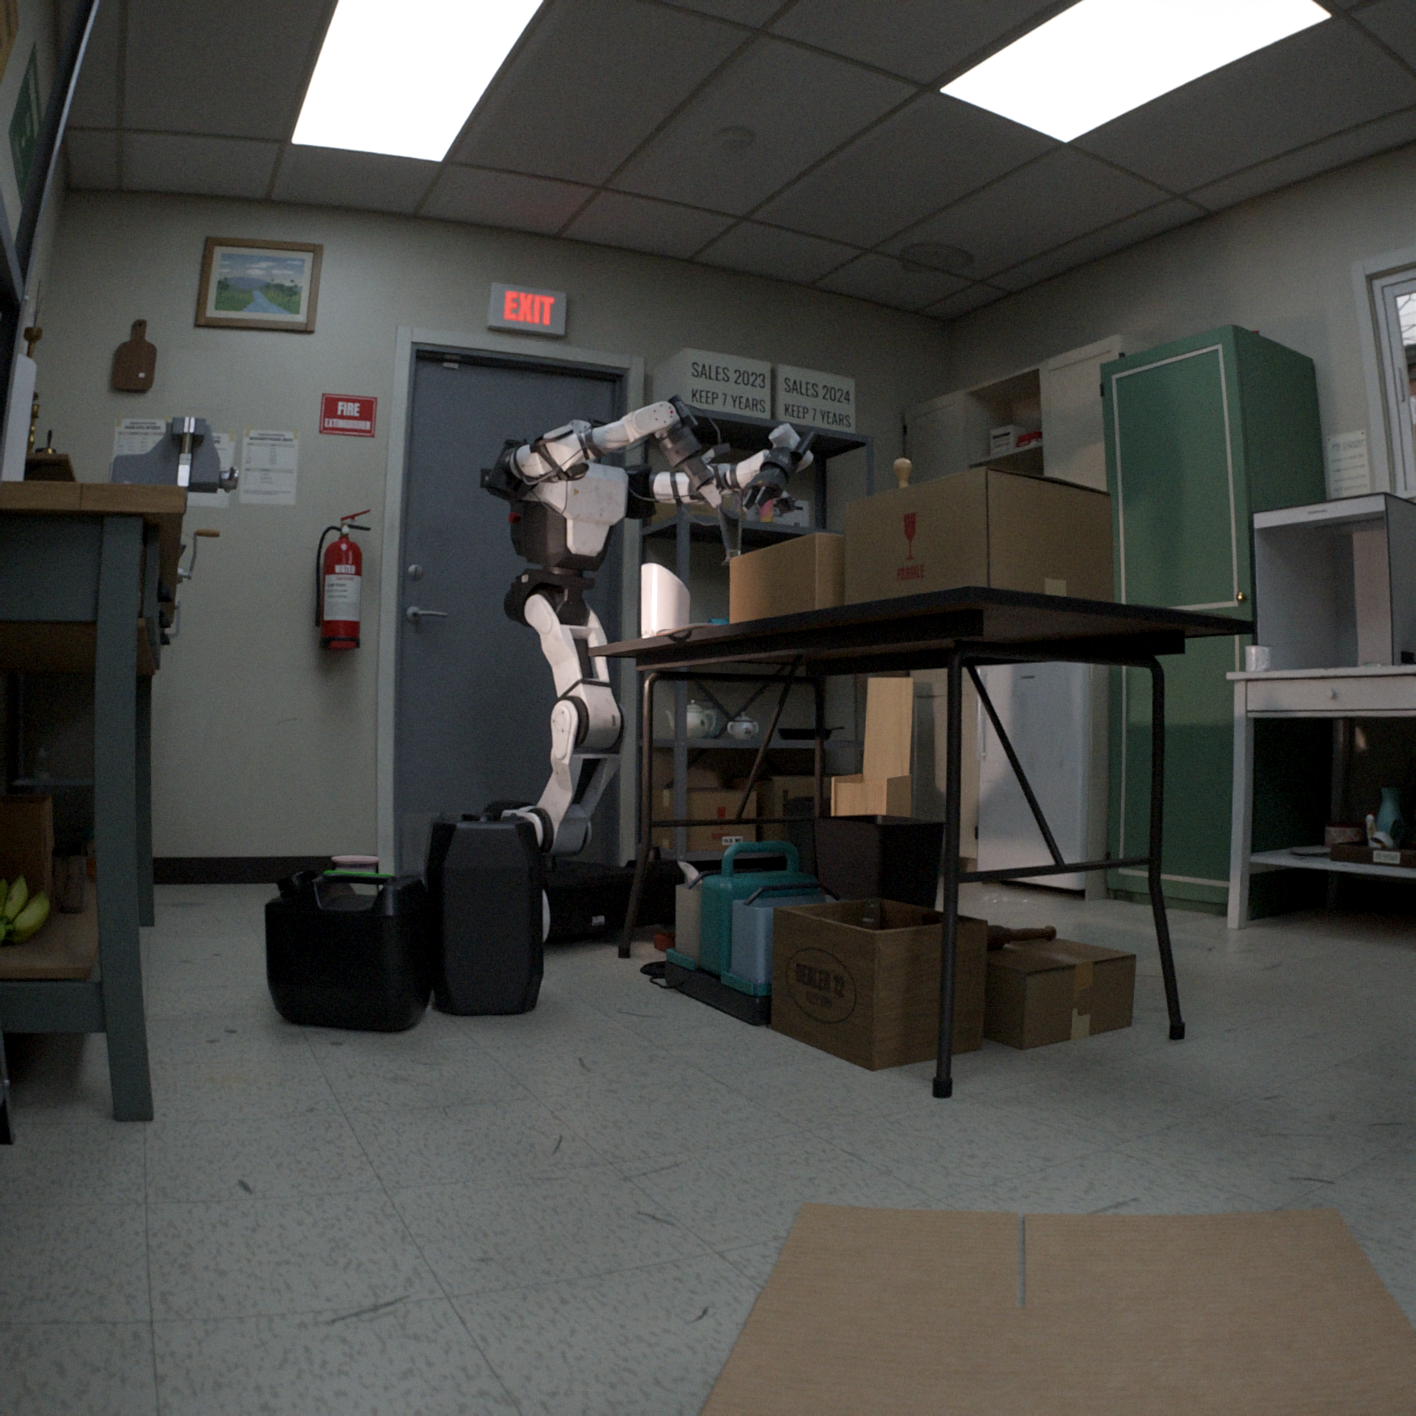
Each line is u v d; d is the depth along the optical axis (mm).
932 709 4596
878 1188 1355
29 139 2530
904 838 2673
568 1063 1908
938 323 5368
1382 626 3300
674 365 4431
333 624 3912
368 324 4099
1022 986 1988
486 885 2207
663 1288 1079
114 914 1425
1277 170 3423
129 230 3634
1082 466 4197
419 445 4281
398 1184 1320
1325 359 3474
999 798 4187
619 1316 1013
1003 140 3504
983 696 2100
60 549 1402
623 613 4606
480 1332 962
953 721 1786
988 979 2074
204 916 3173
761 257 4681
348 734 4095
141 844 2933
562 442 2777
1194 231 3964
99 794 1417
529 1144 1499
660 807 4499
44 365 3514
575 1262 1133
